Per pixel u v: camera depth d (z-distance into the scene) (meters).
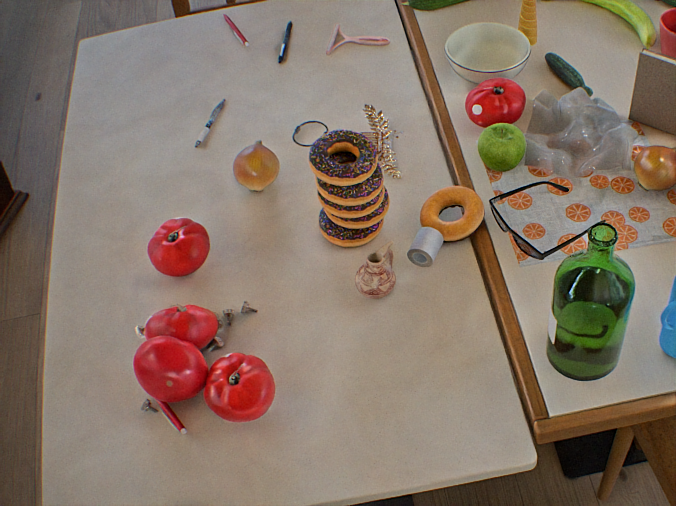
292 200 1.561
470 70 1.662
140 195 1.575
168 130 1.678
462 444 1.279
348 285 1.449
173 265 1.407
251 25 1.879
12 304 2.379
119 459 1.259
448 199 1.512
